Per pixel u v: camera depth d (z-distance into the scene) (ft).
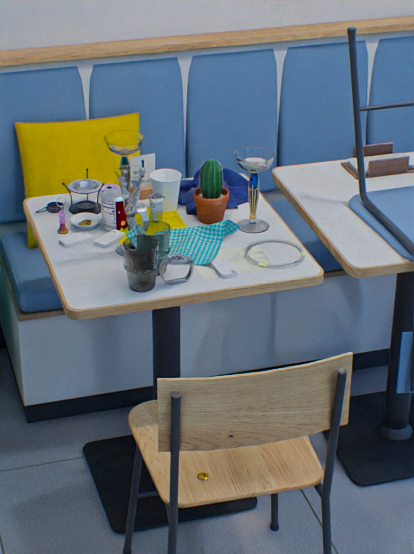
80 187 10.293
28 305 10.981
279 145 12.561
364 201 10.267
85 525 10.513
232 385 7.875
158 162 12.205
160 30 11.883
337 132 12.638
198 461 8.868
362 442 11.486
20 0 11.360
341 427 11.691
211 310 11.642
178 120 12.094
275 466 8.823
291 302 11.863
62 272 9.347
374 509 10.723
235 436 8.073
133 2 11.676
